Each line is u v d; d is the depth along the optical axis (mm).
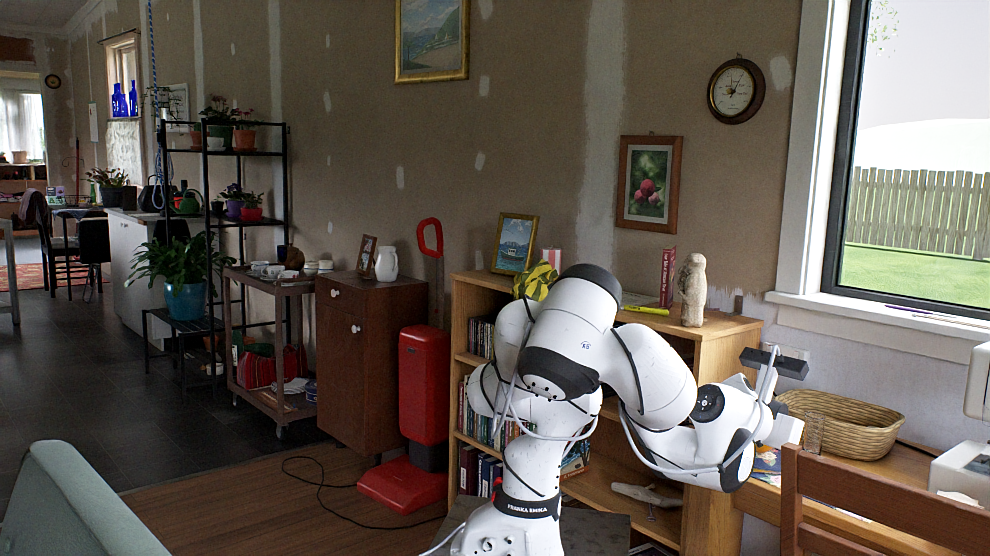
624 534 1563
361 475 3101
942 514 1104
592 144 2368
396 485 2863
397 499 2803
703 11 2019
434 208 3055
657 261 2215
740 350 1907
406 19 3066
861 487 1189
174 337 4413
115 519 909
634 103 2226
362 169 3464
